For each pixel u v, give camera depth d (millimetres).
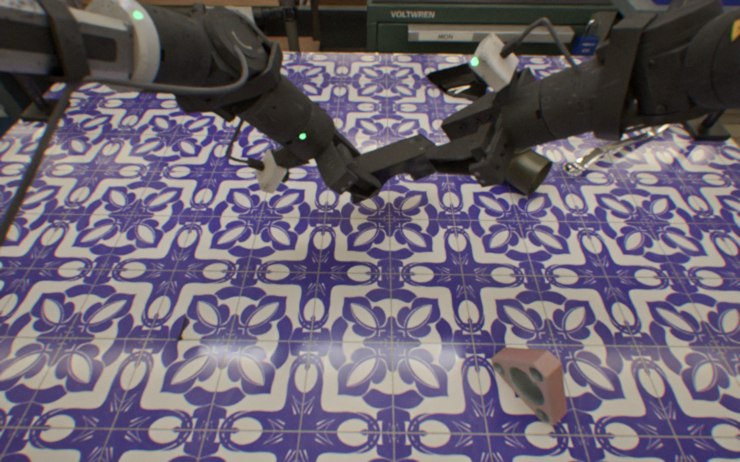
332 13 1833
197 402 405
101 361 431
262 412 400
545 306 480
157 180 613
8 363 429
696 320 470
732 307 481
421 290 492
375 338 451
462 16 942
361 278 503
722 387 420
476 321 466
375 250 531
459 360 436
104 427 390
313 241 540
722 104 238
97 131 690
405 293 489
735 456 379
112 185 605
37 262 513
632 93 332
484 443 384
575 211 580
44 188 599
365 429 391
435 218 569
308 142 400
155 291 488
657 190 610
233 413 399
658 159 657
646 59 270
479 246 537
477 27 954
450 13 936
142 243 535
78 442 381
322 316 468
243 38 325
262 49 347
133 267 510
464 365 433
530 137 354
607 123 308
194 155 651
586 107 310
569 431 391
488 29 947
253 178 618
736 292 495
